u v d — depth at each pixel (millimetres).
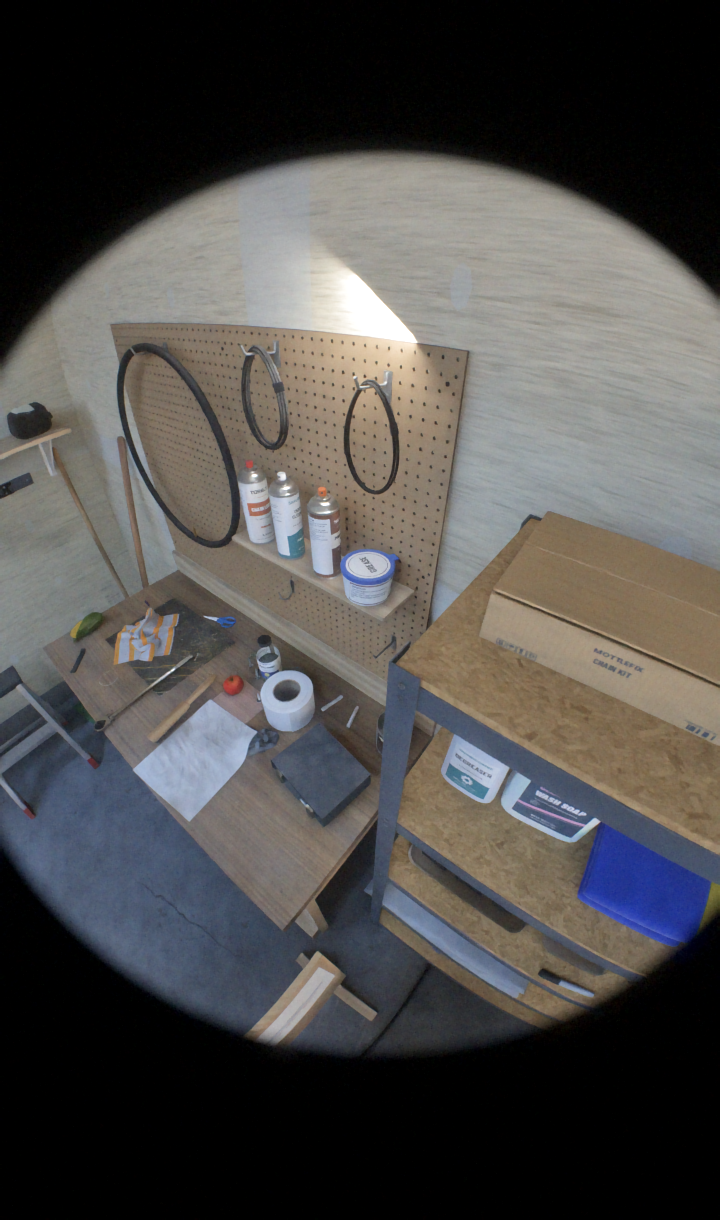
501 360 552
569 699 371
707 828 275
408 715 424
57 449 1656
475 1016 1232
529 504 648
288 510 864
